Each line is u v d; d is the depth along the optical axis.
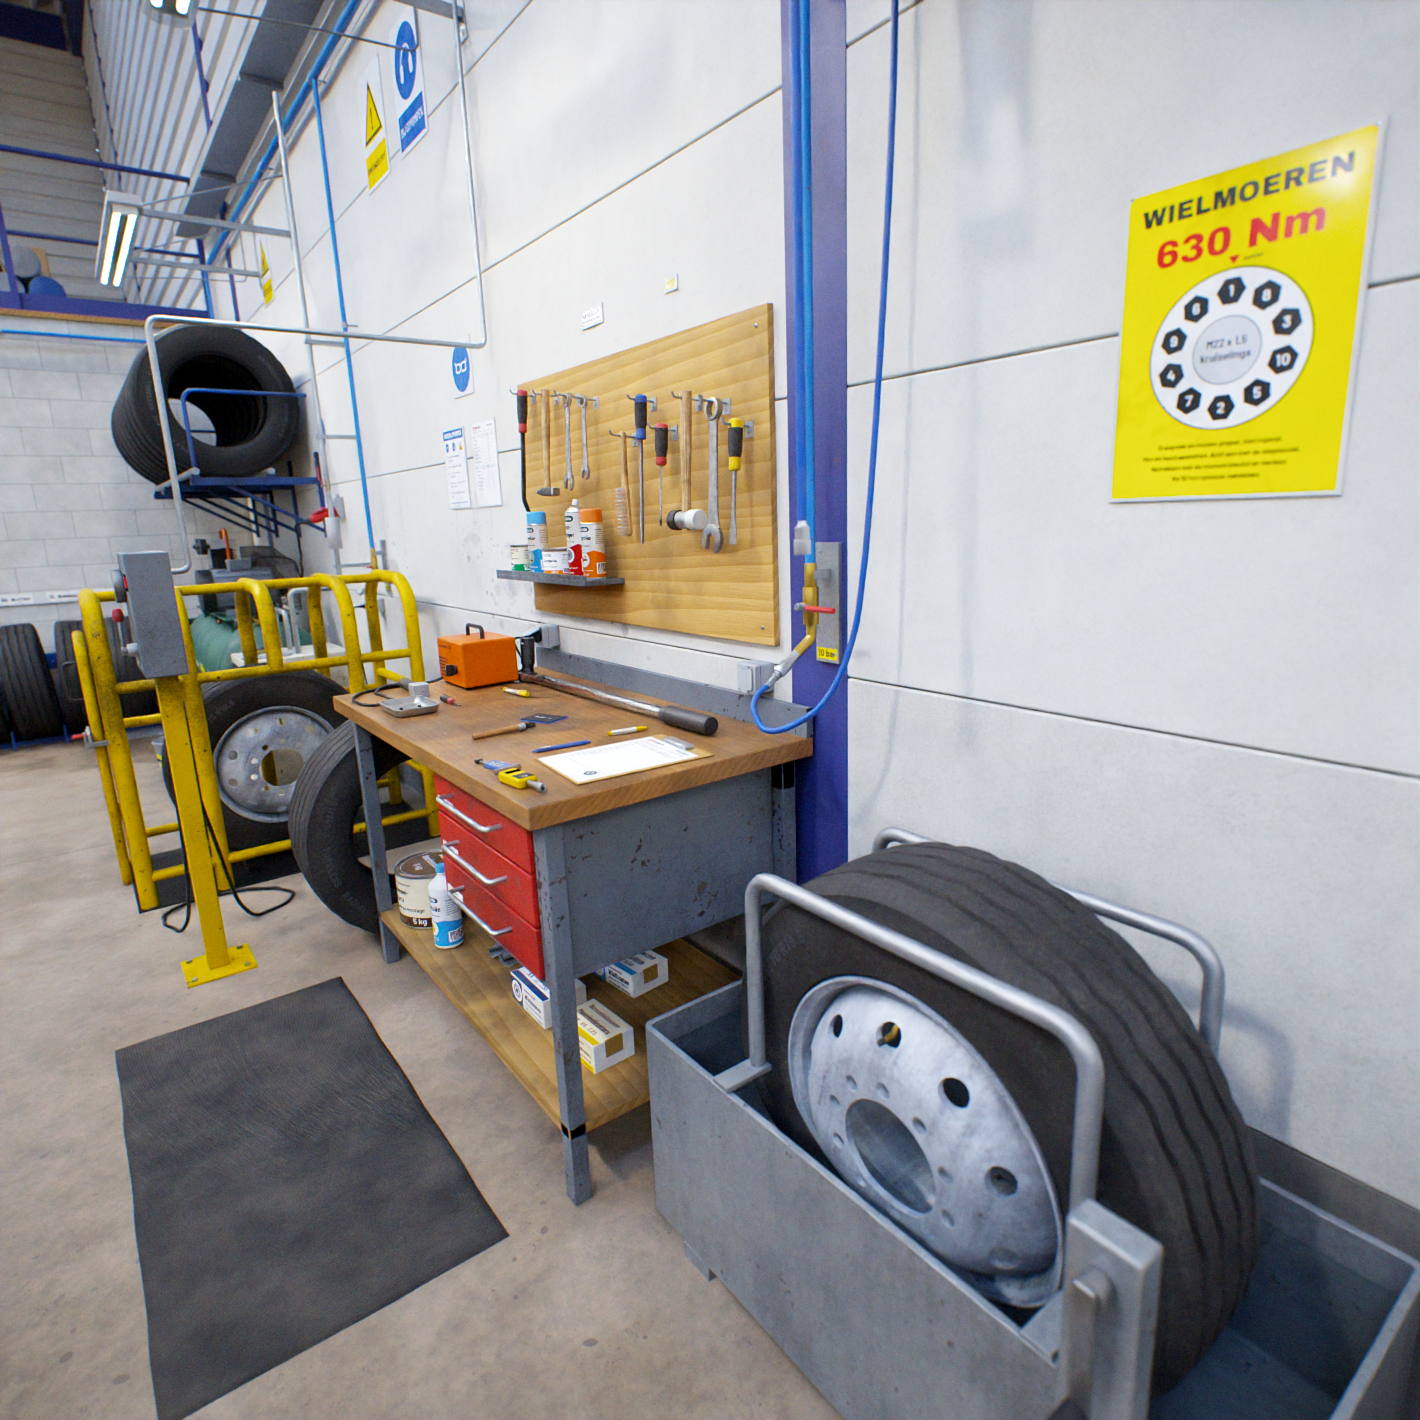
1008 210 1.385
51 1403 1.419
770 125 1.768
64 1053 2.380
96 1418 1.392
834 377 1.738
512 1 2.496
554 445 2.692
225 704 3.488
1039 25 1.297
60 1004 2.630
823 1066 1.350
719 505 2.078
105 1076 2.272
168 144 7.359
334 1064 2.282
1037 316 1.375
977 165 1.415
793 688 1.995
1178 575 1.266
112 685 3.089
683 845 1.862
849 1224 1.226
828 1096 1.355
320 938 2.992
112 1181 1.902
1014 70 1.339
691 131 1.965
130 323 6.437
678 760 1.793
